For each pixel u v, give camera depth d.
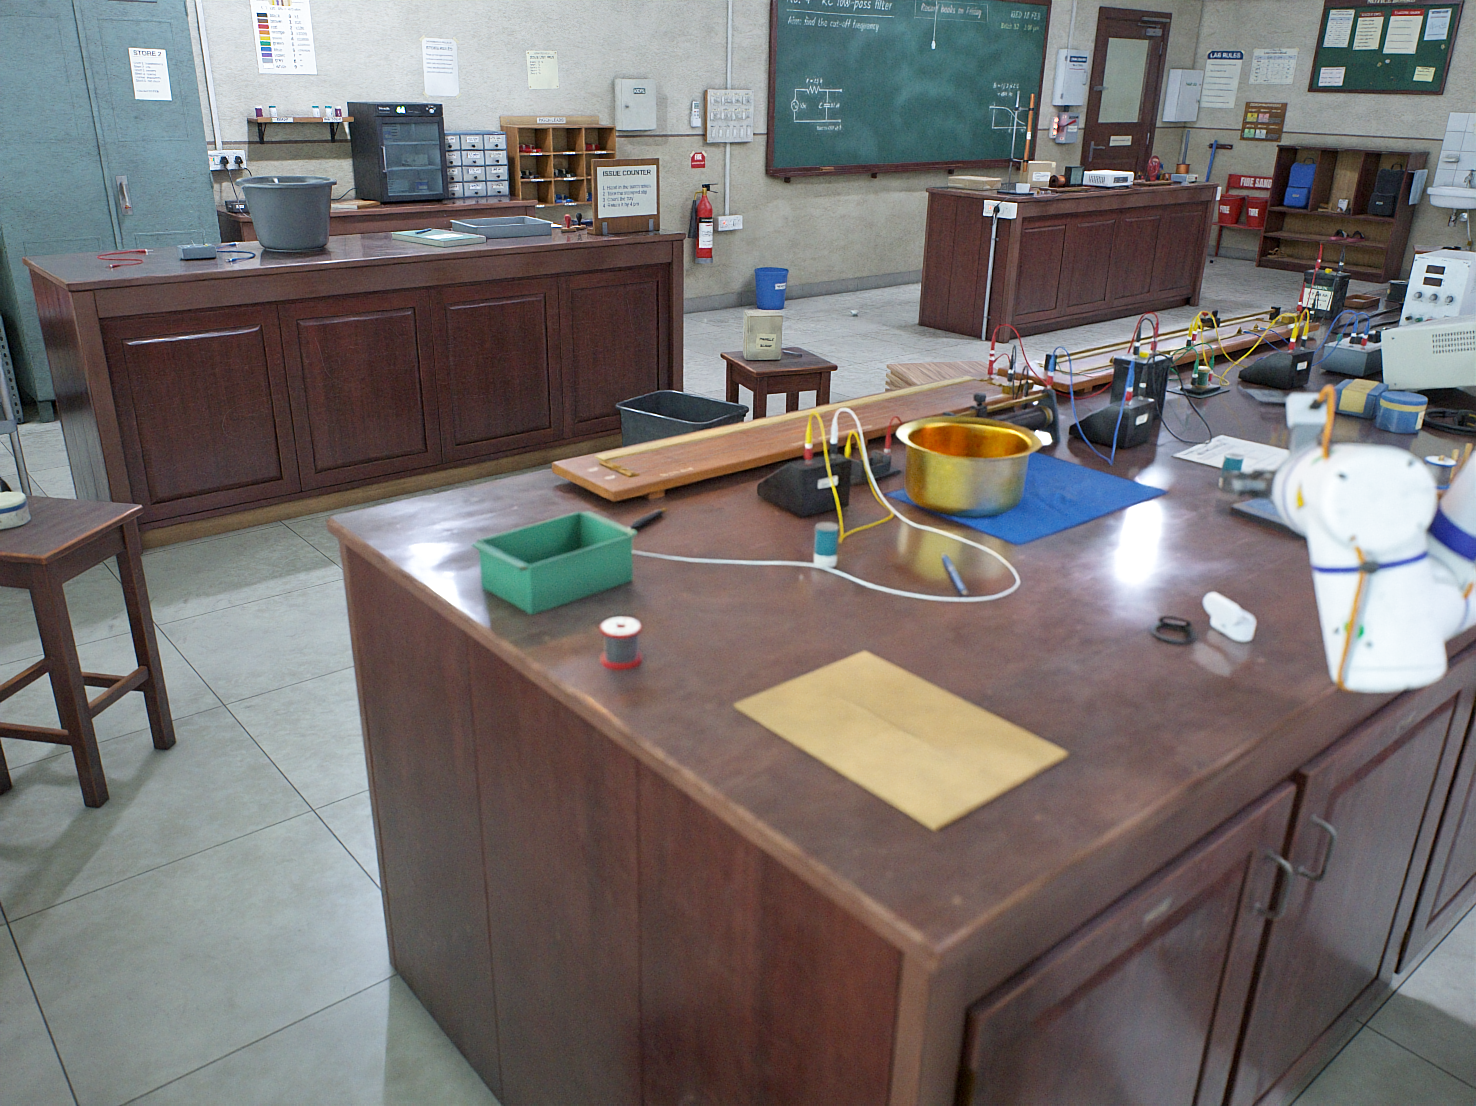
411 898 1.980
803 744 1.228
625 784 1.308
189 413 3.927
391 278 4.223
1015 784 1.172
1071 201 7.453
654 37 7.329
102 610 3.539
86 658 3.252
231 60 5.816
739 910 1.185
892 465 2.137
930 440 2.010
